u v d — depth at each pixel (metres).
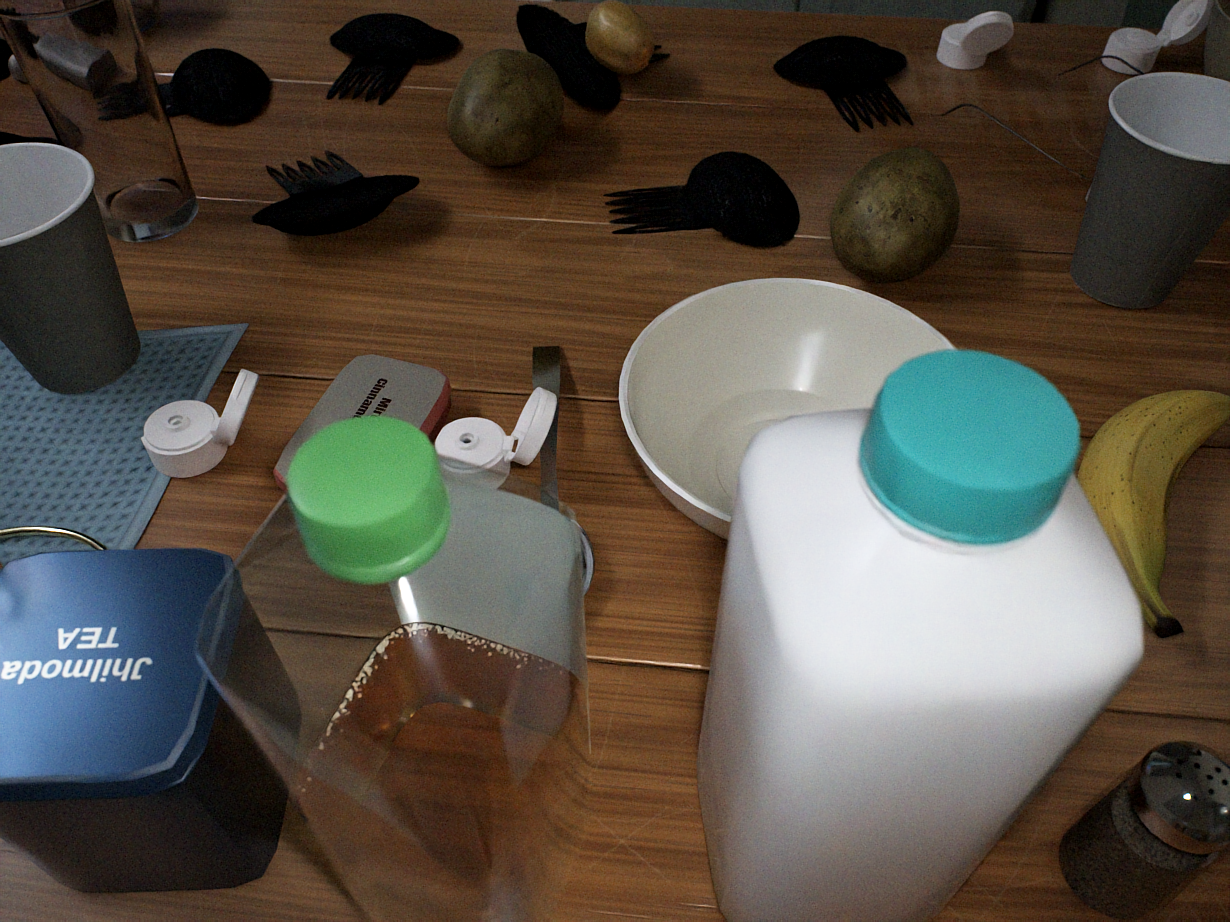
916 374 0.215
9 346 0.515
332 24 0.830
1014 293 0.596
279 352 0.565
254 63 0.778
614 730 0.412
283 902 0.367
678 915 0.364
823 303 0.513
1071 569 0.215
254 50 0.801
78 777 0.291
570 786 0.320
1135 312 0.584
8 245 0.456
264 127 0.724
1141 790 0.315
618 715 0.416
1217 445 0.516
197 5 0.855
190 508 0.490
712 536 0.478
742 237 0.626
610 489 0.497
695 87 0.759
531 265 0.616
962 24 0.780
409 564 0.215
